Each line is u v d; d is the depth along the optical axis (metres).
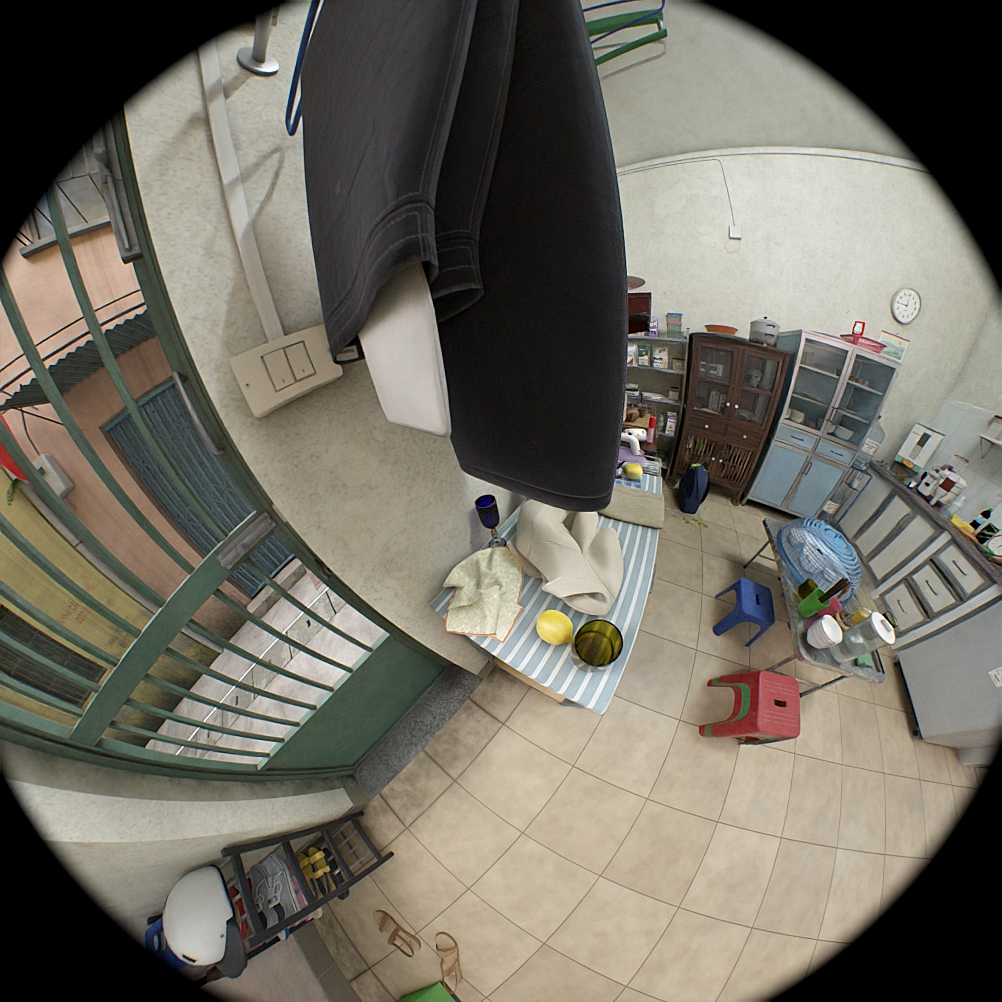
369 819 0.313
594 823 0.277
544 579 0.433
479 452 0.191
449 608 0.428
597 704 0.242
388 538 0.363
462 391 0.160
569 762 0.532
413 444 0.352
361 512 0.308
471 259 0.066
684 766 0.331
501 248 0.065
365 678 0.574
